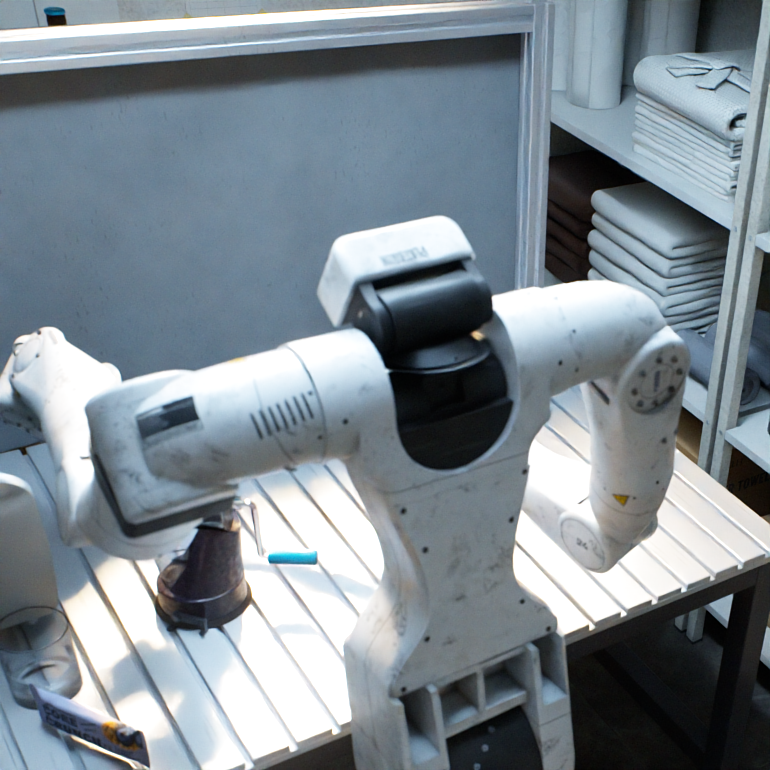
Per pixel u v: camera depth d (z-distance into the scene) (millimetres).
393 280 997
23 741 1323
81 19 2121
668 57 2227
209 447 904
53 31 1480
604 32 2414
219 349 1874
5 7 2042
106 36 1496
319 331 1965
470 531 1089
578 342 1078
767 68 1920
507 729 1236
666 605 1682
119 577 1556
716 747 2039
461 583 1109
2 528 1290
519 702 1230
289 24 1624
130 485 915
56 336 1333
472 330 1036
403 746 1134
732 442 2295
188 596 1475
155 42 1543
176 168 1679
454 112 1899
